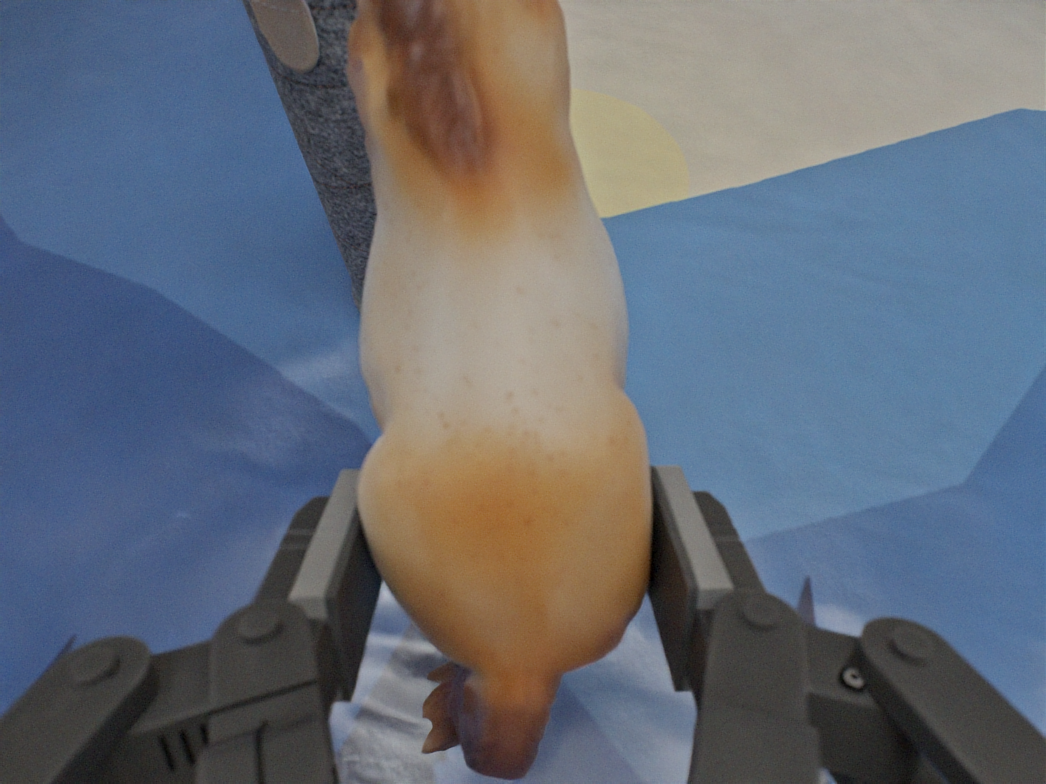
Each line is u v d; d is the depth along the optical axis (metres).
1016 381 0.303
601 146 0.372
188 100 0.387
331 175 0.227
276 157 0.365
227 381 0.297
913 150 0.374
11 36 0.414
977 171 0.367
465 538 0.100
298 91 0.199
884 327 0.316
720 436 0.287
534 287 0.103
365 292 0.119
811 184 0.360
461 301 0.102
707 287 0.326
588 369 0.105
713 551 0.105
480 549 0.100
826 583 0.258
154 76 0.397
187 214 0.344
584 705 0.236
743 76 0.403
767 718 0.071
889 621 0.090
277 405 0.292
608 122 0.382
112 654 0.081
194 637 0.245
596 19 0.428
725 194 0.356
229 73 0.399
